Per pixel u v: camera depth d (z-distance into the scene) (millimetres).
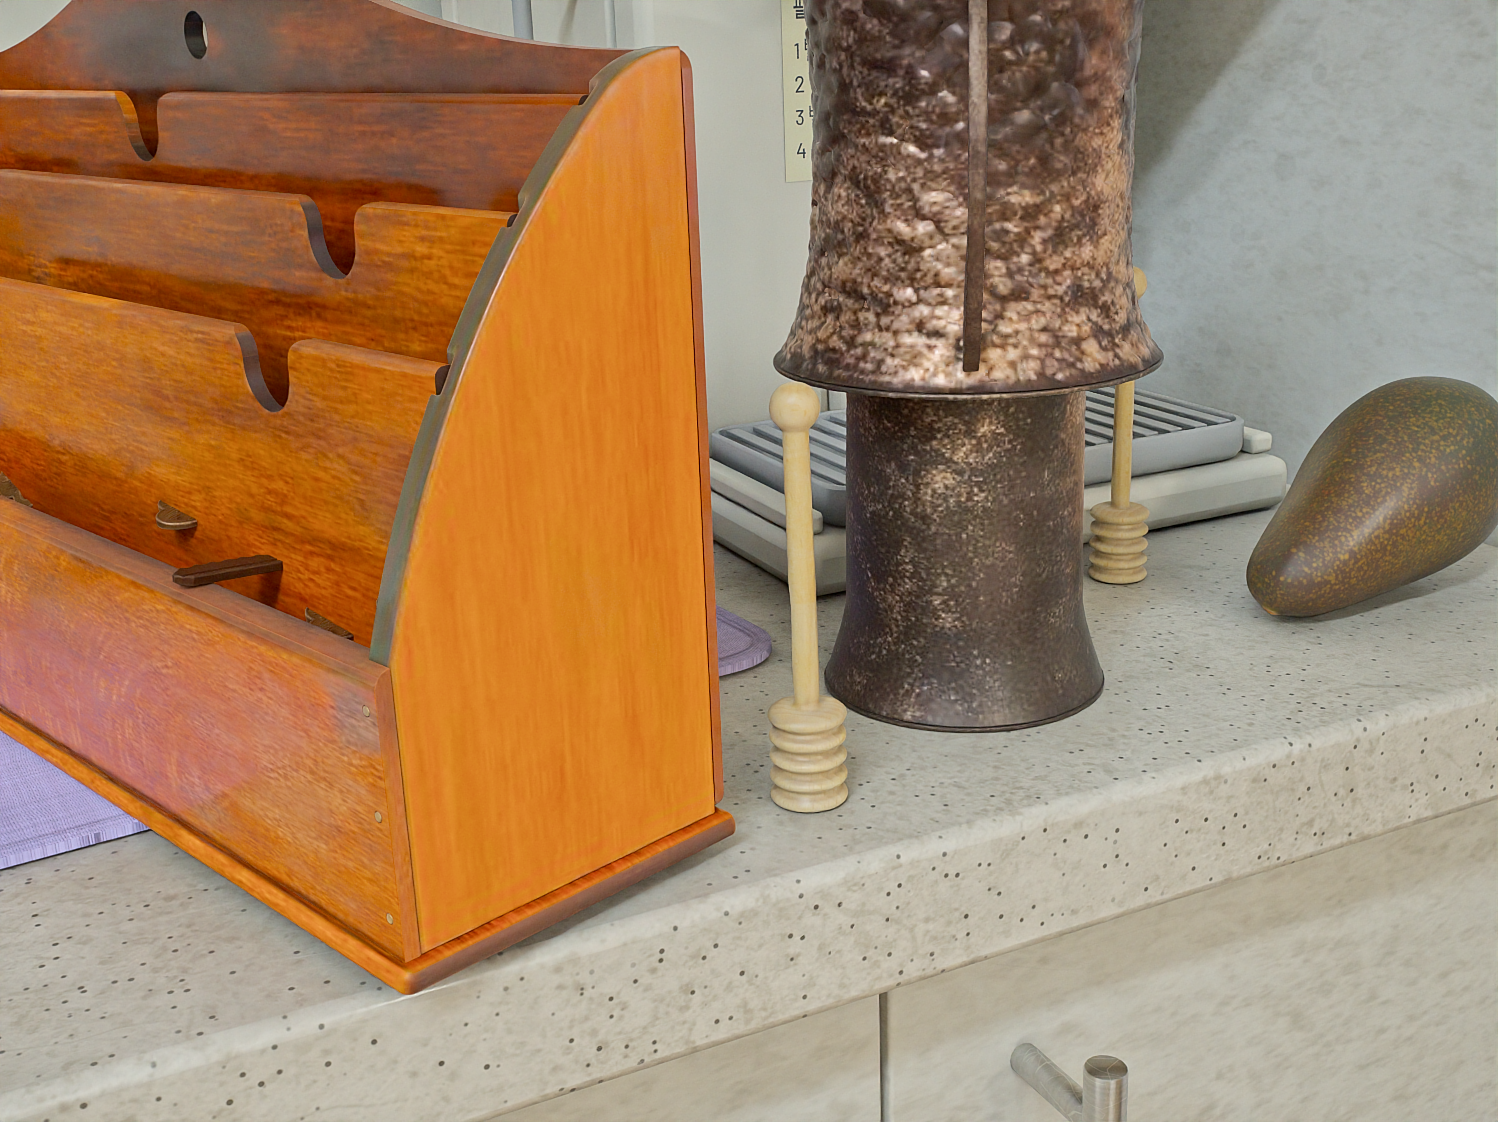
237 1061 335
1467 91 623
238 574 379
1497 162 616
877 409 455
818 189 445
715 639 385
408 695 325
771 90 645
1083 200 421
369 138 390
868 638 477
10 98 527
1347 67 672
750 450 627
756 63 640
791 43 643
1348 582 522
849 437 473
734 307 663
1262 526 638
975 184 373
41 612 436
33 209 487
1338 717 464
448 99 365
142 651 395
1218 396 773
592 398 344
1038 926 425
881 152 419
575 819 365
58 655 435
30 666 453
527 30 645
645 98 338
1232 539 624
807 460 397
